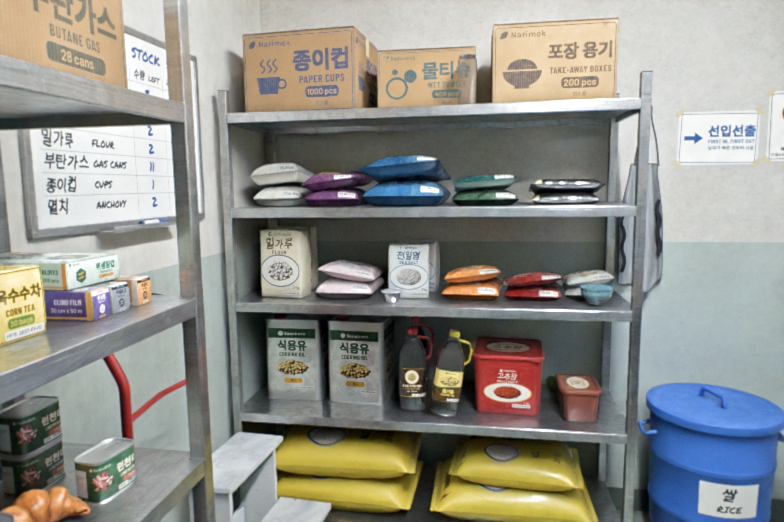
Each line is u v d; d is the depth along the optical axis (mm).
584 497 2287
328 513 2299
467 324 2584
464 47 2070
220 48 2194
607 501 2358
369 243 2615
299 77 2140
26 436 980
